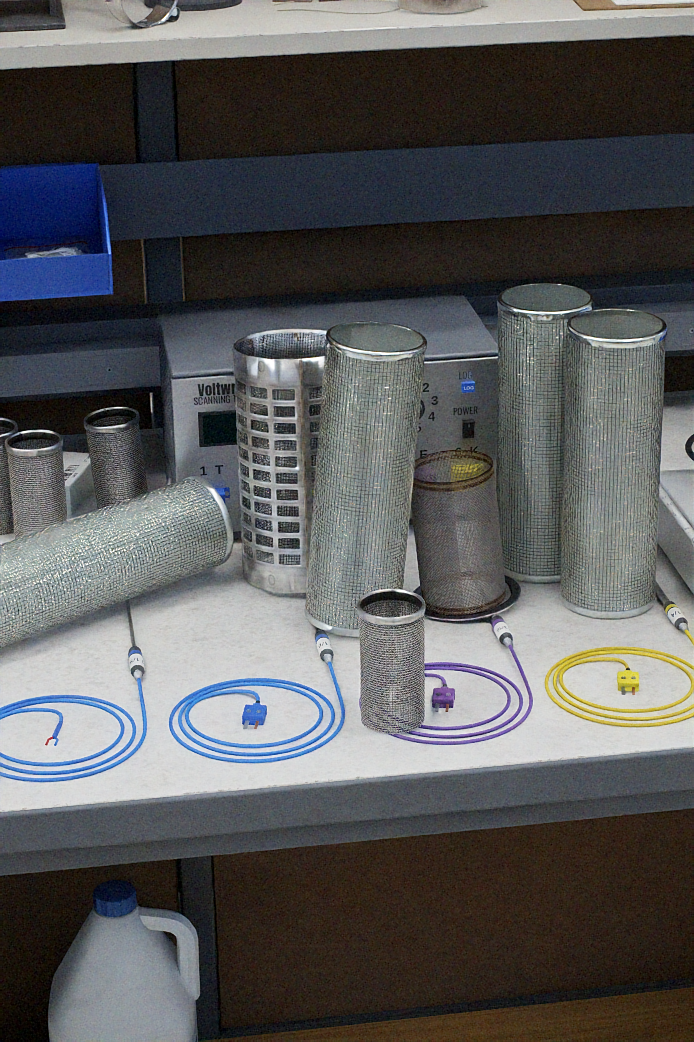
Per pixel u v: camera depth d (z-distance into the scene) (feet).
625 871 8.578
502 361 6.124
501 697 5.683
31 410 7.458
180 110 7.130
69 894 8.236
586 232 7.508
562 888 8.565
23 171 6.831
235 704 5.675
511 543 6.302
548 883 8.545
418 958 8.592
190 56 6.107
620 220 7.509
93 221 6.928
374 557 5.899
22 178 6.839
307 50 6.150
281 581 6.223
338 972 8.561
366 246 7.408
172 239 7.263
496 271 7.514
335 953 8.524
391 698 5.459
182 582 6.359
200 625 6.100
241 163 6.941
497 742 5.468
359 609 5.418
